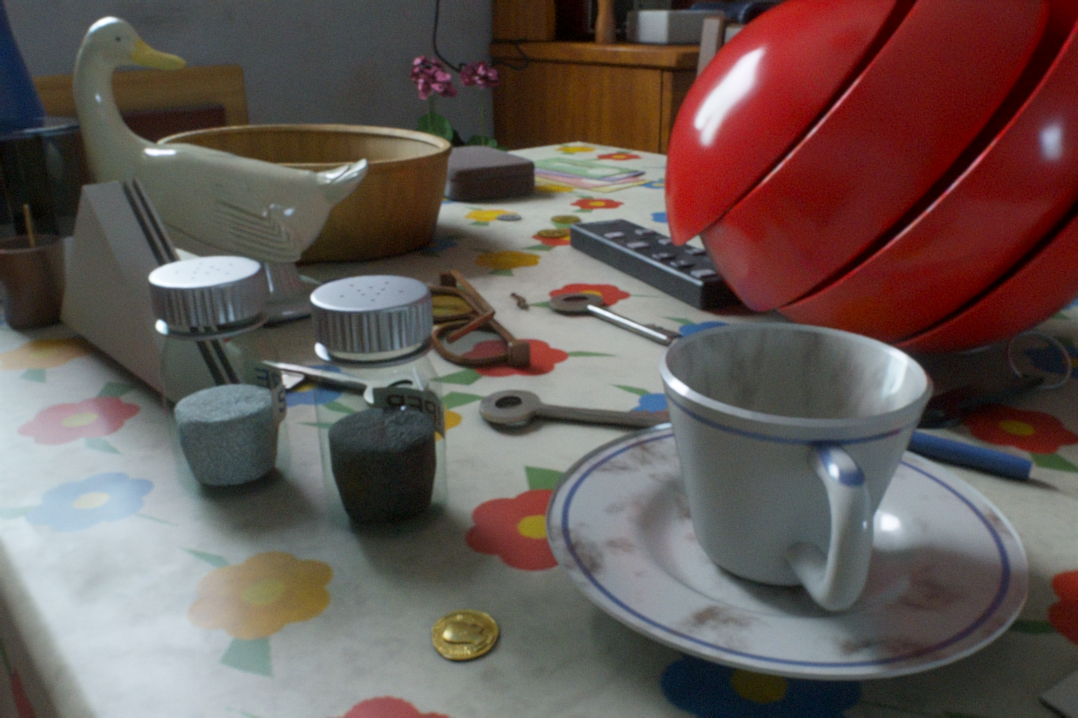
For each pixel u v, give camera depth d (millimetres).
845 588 208
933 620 230
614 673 237
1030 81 468
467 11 1519
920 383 244
